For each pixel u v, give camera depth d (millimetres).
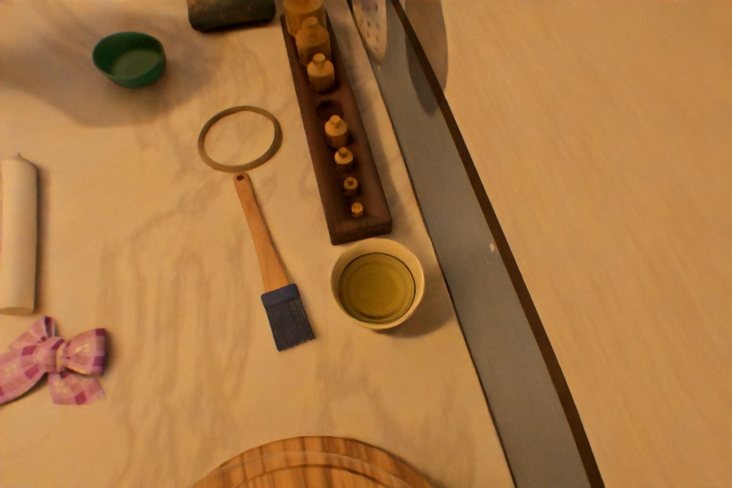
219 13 502
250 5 506
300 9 457
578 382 200
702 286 116
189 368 358
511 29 183
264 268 386
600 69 135
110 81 497
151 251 403
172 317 376
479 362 352
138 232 411
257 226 404
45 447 330
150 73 466
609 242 155
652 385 146
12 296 361
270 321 365
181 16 548
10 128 461
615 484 183
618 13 125
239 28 538
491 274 280
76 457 327
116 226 414
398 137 463
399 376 357
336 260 360
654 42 115
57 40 518
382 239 369
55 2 540
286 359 362
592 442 197
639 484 165
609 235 154
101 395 345
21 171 417
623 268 150
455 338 371
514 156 213
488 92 224
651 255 134
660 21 114
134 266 396
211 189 432
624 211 142
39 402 344
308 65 468
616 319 161
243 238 409
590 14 135
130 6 551
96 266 396
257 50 519
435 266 399
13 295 361
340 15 549
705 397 124
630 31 122
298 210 423
